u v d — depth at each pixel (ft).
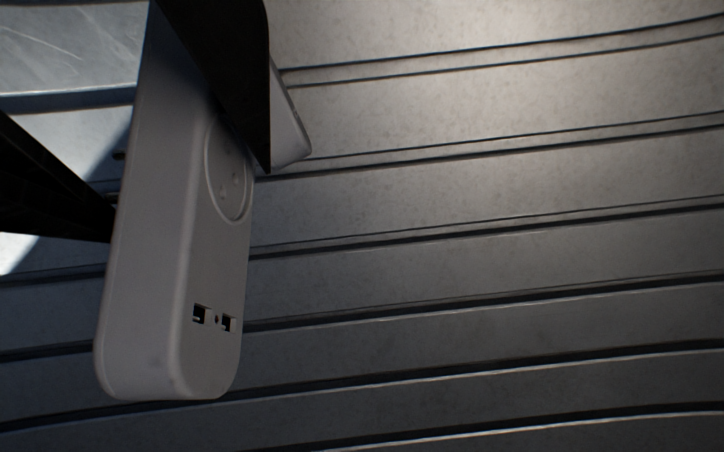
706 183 1.007
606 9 0.893
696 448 1.217
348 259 1.019
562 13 0.891
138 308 0.408
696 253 1.055
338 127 0.933
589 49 0.950
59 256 0.986
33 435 1.112
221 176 0.503
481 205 0.997
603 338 1.111
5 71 0.876
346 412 1.139
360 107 0.924
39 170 0.476
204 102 0.462
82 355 1.059
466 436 1.178
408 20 0.880
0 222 0.433
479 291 1.058
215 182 0.489
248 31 0.360
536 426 1.183
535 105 0.939
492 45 0.901
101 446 1.132
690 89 0.946
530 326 1.092
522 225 1.051
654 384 1.156
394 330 1.078
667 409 1.200
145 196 0.439
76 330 1.038
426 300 1.060
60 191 0.491
